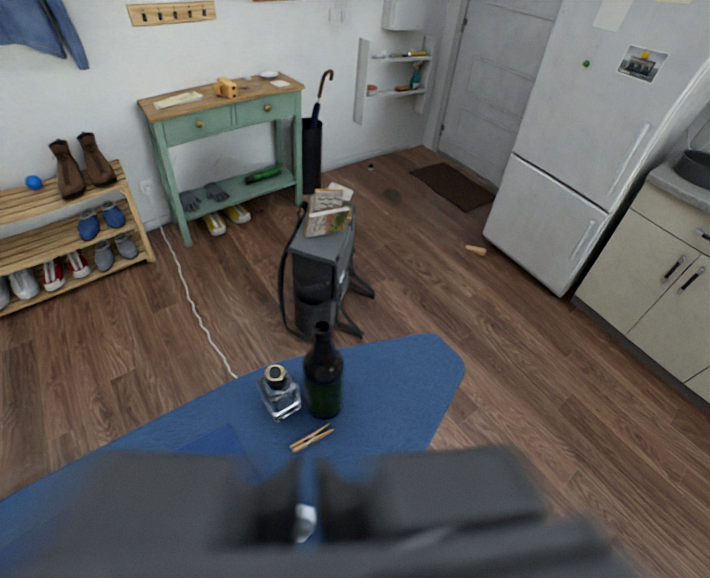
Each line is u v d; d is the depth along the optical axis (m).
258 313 1.802
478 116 2.644
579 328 1.907
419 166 2.946
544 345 1.810
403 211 2.488
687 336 1.488
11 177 1.505
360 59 2.267
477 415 1.524
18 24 1.178
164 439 0.541
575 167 1.578
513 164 1.855
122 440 0.529
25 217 1.394
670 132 1.374
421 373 0.674
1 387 1.376
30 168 1.530
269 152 2.367
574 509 1.256
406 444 0.579
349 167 2.833
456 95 2.719
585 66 1.345
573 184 1.621
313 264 1.429
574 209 1.668
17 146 1.452
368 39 2.231
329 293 1.530
